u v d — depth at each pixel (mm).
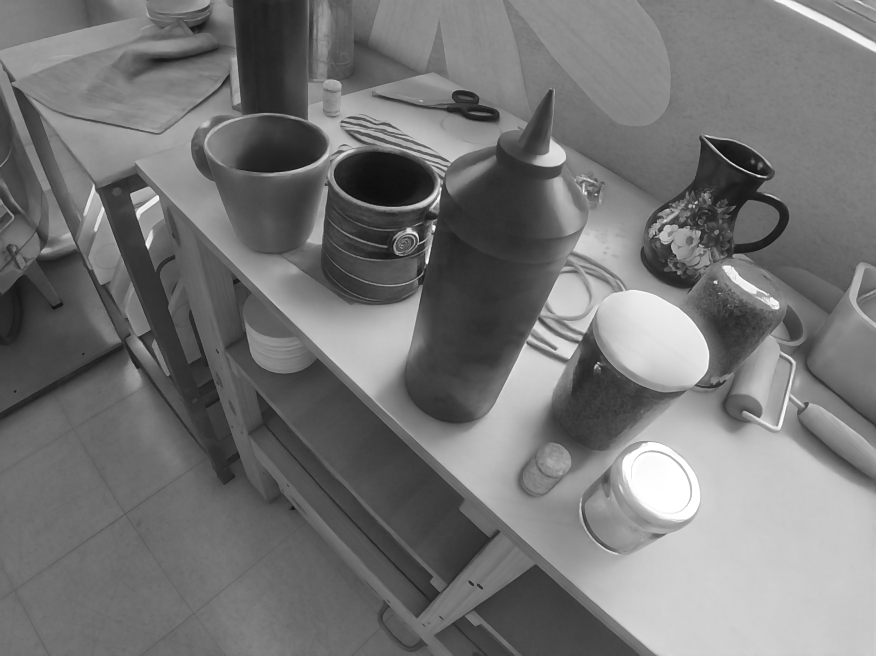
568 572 308
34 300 1375
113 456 1171
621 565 316
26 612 894
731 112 529
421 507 589
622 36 570
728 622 297
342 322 414
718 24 490
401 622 989
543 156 231
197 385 883
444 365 319
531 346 433
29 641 860
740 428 411
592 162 681
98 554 1014
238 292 892
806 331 490
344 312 422
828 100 451
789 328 513
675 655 280
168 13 760
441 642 714
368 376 384
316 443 620
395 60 842
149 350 923
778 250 567
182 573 1030
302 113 514
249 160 453
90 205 922
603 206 607
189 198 486
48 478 1096
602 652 506
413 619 747
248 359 684
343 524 811
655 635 287
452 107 699
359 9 836
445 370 322
